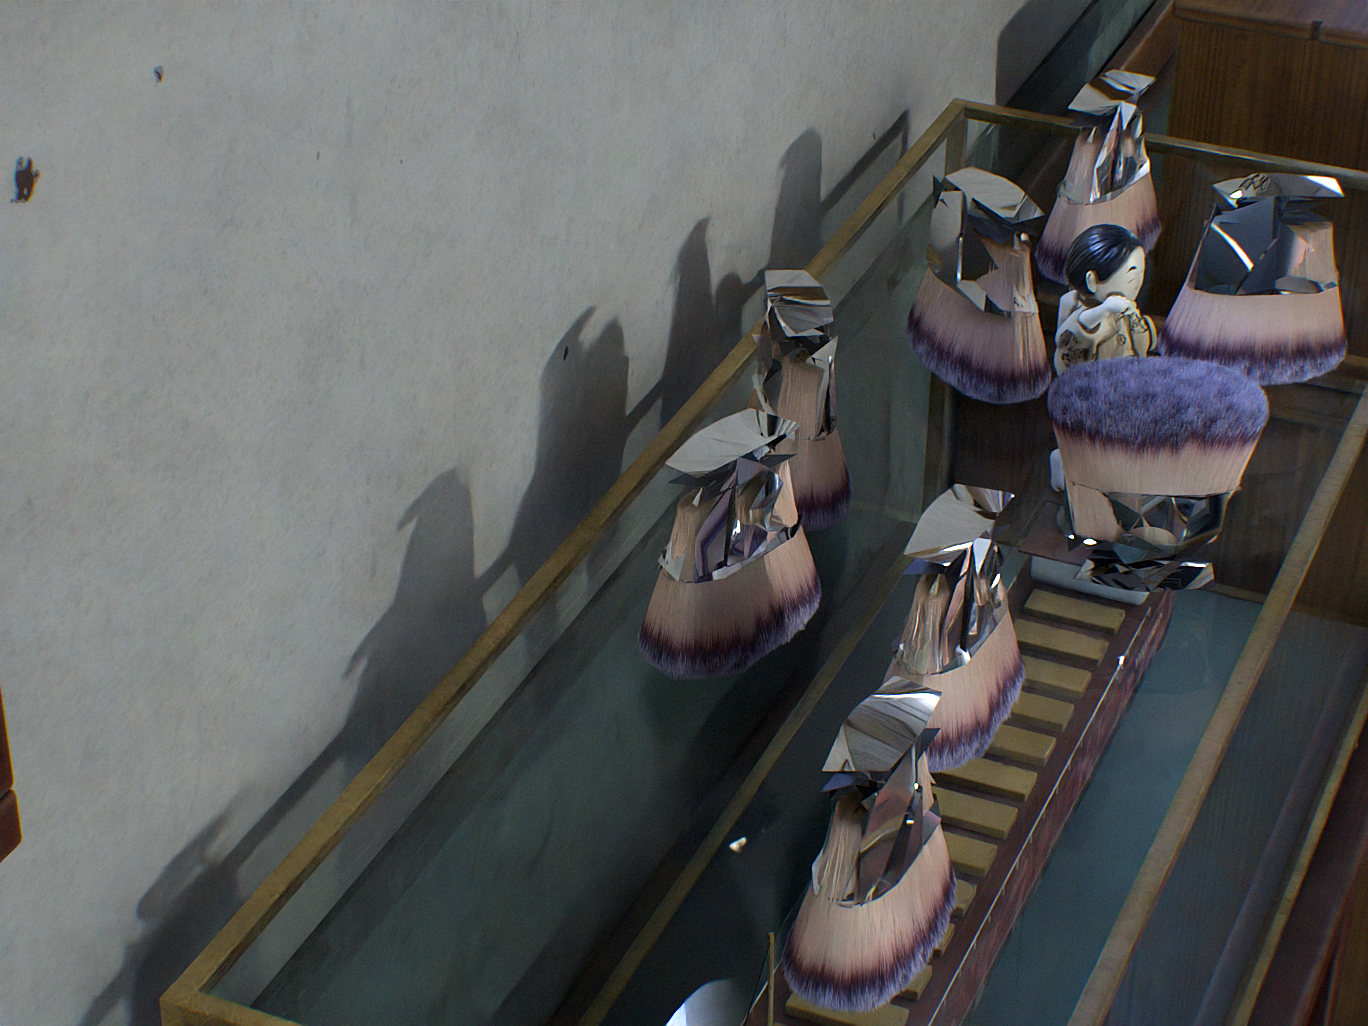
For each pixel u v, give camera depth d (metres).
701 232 1.393
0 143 0.832
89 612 0.937
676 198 1.351
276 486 1.039
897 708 0.969
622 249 1.302
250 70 0.956
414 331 1.118
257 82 0.962
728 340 1.464
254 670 1.055
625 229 1.300
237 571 1.026
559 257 1.236
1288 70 1.748
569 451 1.296
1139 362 1.184
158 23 0.897
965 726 1.088
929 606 1.063
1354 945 1.999
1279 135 1.771
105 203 0.891
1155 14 2.184
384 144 1.059
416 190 1.092
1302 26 1.725
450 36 1.090
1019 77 1.887
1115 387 1.169
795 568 1.161
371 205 1.060
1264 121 1.770
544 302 1.231
